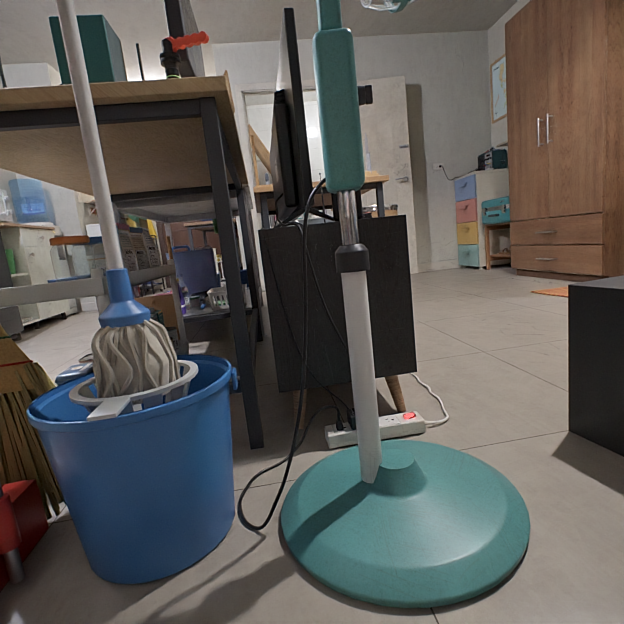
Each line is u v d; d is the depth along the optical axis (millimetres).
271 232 897
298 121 920
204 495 608
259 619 512
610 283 779
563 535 593
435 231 4506
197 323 2776
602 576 520
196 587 571
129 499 548
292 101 926
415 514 605
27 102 750
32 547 689
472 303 2418
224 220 859
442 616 490
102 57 780
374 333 967
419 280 3809
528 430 898
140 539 566
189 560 605
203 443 595
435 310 2331
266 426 1064
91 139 583
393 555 544
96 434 518
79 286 924
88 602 566
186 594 562
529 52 2880
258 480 819
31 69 3898
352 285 611
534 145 2953
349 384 1304
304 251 615
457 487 660
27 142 975
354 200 600
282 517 675
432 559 532
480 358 1414
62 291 920
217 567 604
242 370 915
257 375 1499
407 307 968
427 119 4301
